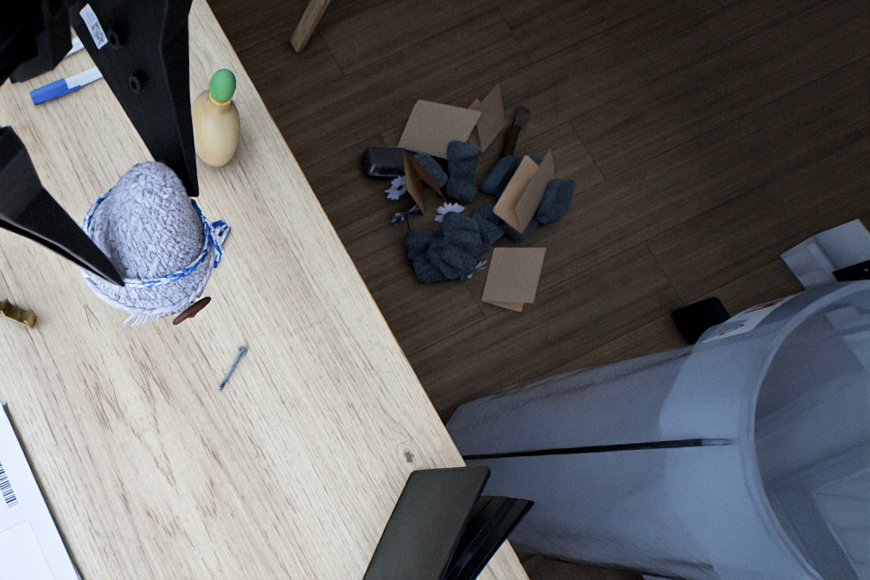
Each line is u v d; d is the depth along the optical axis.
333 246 0.389
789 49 1.213
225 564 0.364
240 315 0.384
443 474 0.327
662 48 1.214
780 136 1.188
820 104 1.197
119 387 0.378
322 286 0.386
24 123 0.402
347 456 0.372
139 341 0.382
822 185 1.175
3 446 0.367
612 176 1.179
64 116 0.402
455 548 0.282
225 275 0.387
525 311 1.145
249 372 0.379
